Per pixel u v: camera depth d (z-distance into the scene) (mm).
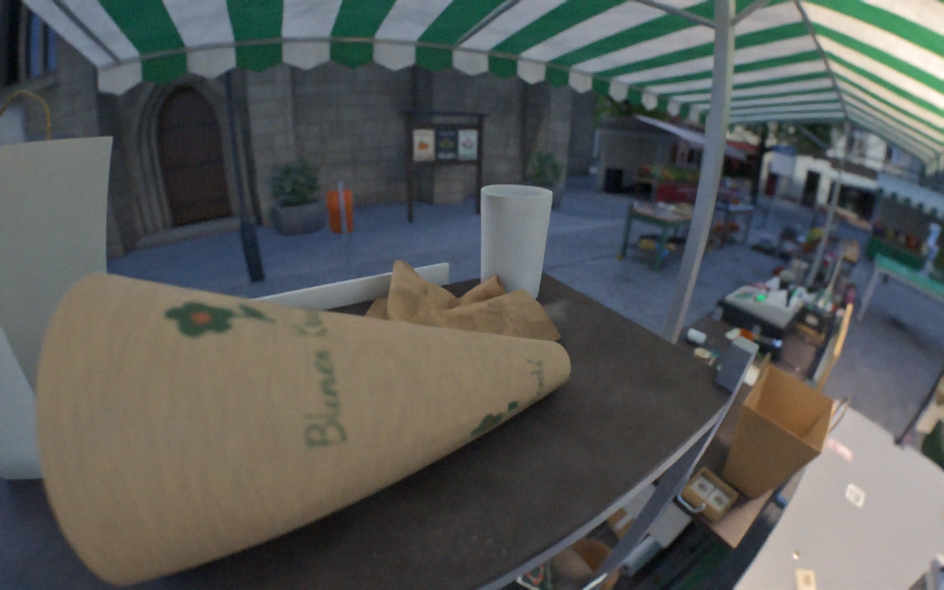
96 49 610
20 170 127
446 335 274
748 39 931
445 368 242
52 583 106
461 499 250
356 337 218
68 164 189
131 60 745
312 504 171
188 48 831
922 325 2845
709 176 555
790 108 1726
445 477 270
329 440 173
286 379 170
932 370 1898
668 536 845
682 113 2143
